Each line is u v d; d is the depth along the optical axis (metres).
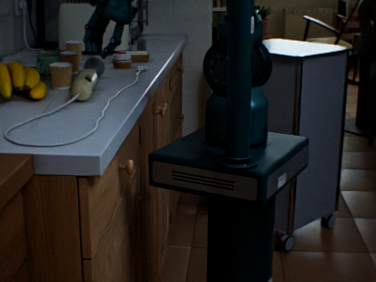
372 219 3.051
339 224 2.992
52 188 1.069
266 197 1.281
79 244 1.094
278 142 1.473
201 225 2.980
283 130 2.593
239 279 1.496
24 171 1.007
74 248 1.097
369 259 2.623
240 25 1.207
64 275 1.114
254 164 1.285
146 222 1.846
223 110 1.407
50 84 1.682
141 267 1.749
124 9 1.570
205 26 2.988
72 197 1.070
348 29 7.381
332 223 2.929
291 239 2.693
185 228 2.944
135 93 1.561
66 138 1.145
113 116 1.318
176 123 2.793
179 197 3.049
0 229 0.968
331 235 2.866
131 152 1.528
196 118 3.117
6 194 0.925
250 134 1.418
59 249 1.100
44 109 1.382
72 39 2.239
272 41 2.936
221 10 5.160
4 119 1.289
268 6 8.207
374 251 2.698
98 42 1.649
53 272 1.114
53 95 1.535
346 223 3.003
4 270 0.987
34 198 1.076
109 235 1.266
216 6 8.052
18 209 1.052
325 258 2.636
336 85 2.713
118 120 1.283
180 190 1.363
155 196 2.062
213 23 5.165
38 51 2.365
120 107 1.403
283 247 2.679
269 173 1.281
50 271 1.114
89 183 1.074
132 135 1.537
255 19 1.372
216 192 1.317
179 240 2.814
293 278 2.464
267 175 1.271
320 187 2.785
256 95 1.419
